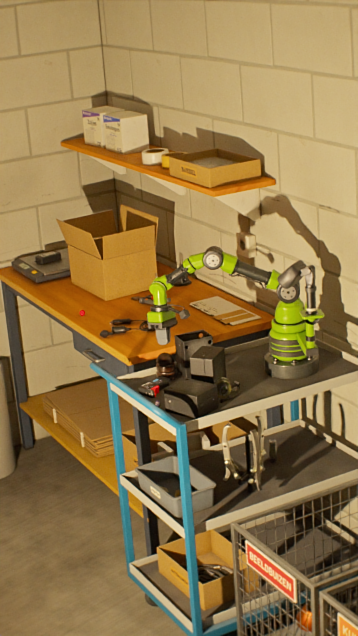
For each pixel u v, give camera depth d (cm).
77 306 449.3
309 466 382.9
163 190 483.5
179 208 474.2
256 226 421.8
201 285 462.5
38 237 515.6
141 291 460.1
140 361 395.0
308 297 324.6
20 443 538.5
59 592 414.8
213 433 465.1
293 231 400.1
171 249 489.1
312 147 377.9
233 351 392.3
